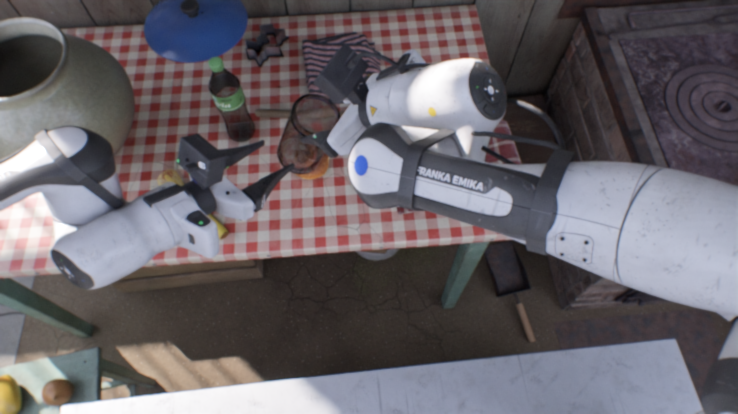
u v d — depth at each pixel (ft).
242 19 3.978
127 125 3.592
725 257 1.235
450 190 1.664
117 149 3.663
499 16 4.942
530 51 5.407
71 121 3.241
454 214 1.665
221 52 3.843
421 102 2.038
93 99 3.315
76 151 2.166
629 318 5.901
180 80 4.374
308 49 4.359
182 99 4.284
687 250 1.285
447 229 3.735
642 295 5.273
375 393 3.284
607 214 1.428
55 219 2.355
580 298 5.545
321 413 3.234
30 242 3.718
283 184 3.914
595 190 1.460
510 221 1.533
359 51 4.366
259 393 3.290
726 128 4.226
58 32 3.257
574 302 5.628
